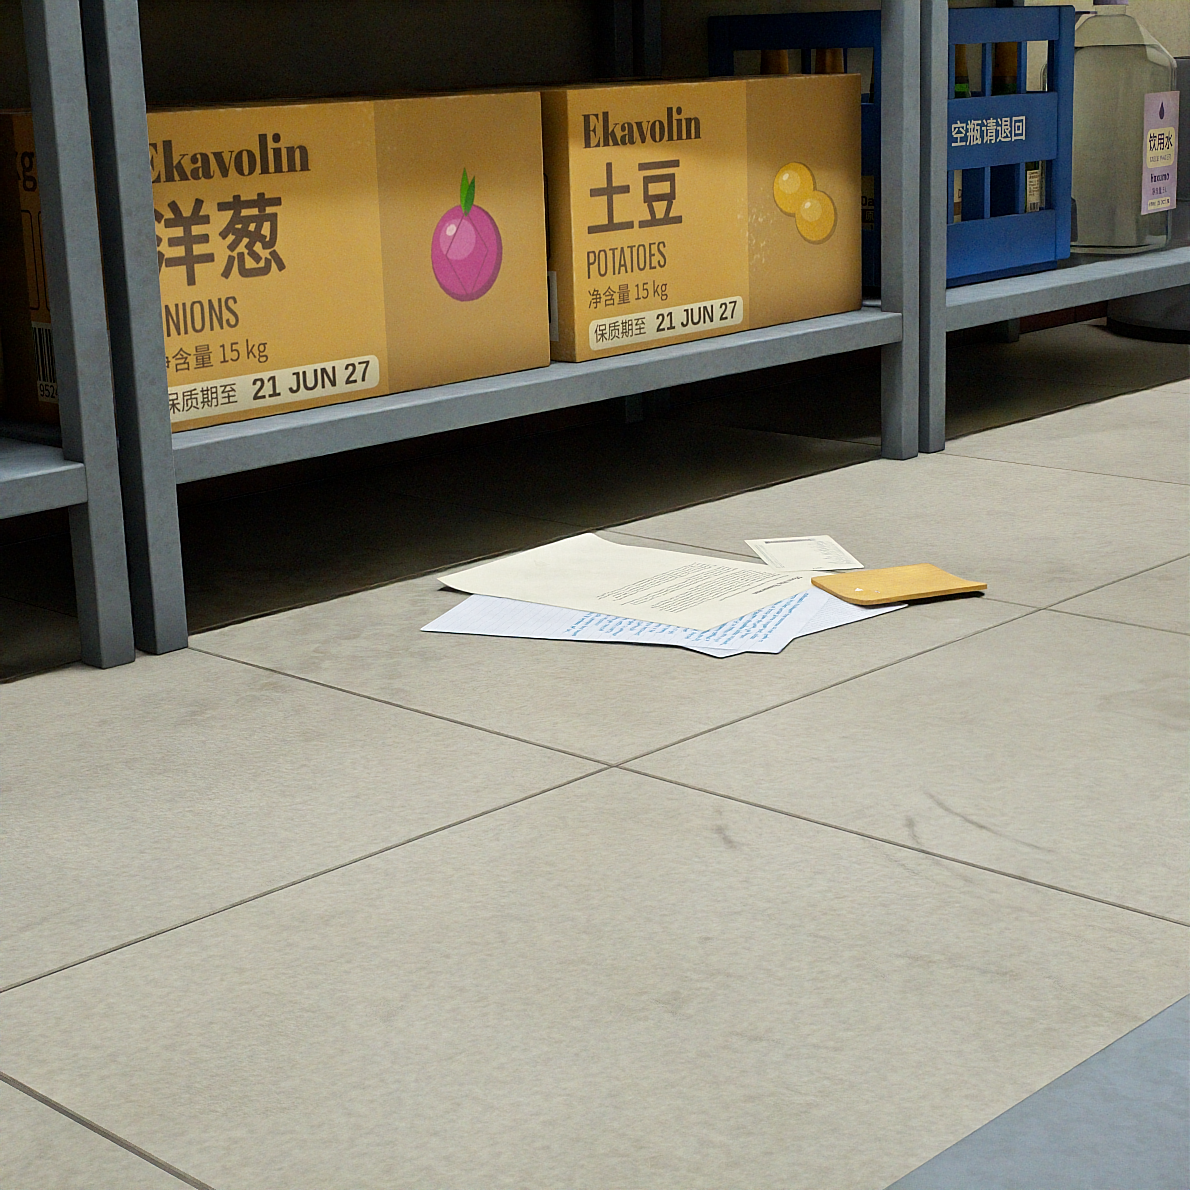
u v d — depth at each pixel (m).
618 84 2.150
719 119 2.163
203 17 2.186
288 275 1.810
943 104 2.343
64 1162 0.934
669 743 1.460
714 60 2.588
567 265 2.041
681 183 2.134
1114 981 1.077
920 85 2.333
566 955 1.128
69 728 1.534
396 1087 0.992
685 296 2.162
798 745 1.448
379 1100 0.980
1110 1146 0.597
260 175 1.775
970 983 1.080
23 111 1.845
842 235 2.342
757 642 1.687
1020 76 2.587
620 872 1.238
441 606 1.833
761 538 2.042
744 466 2.382
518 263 1.996
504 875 1.239
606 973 1.105
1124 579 1.850
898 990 1.075
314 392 1.847
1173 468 2.300
